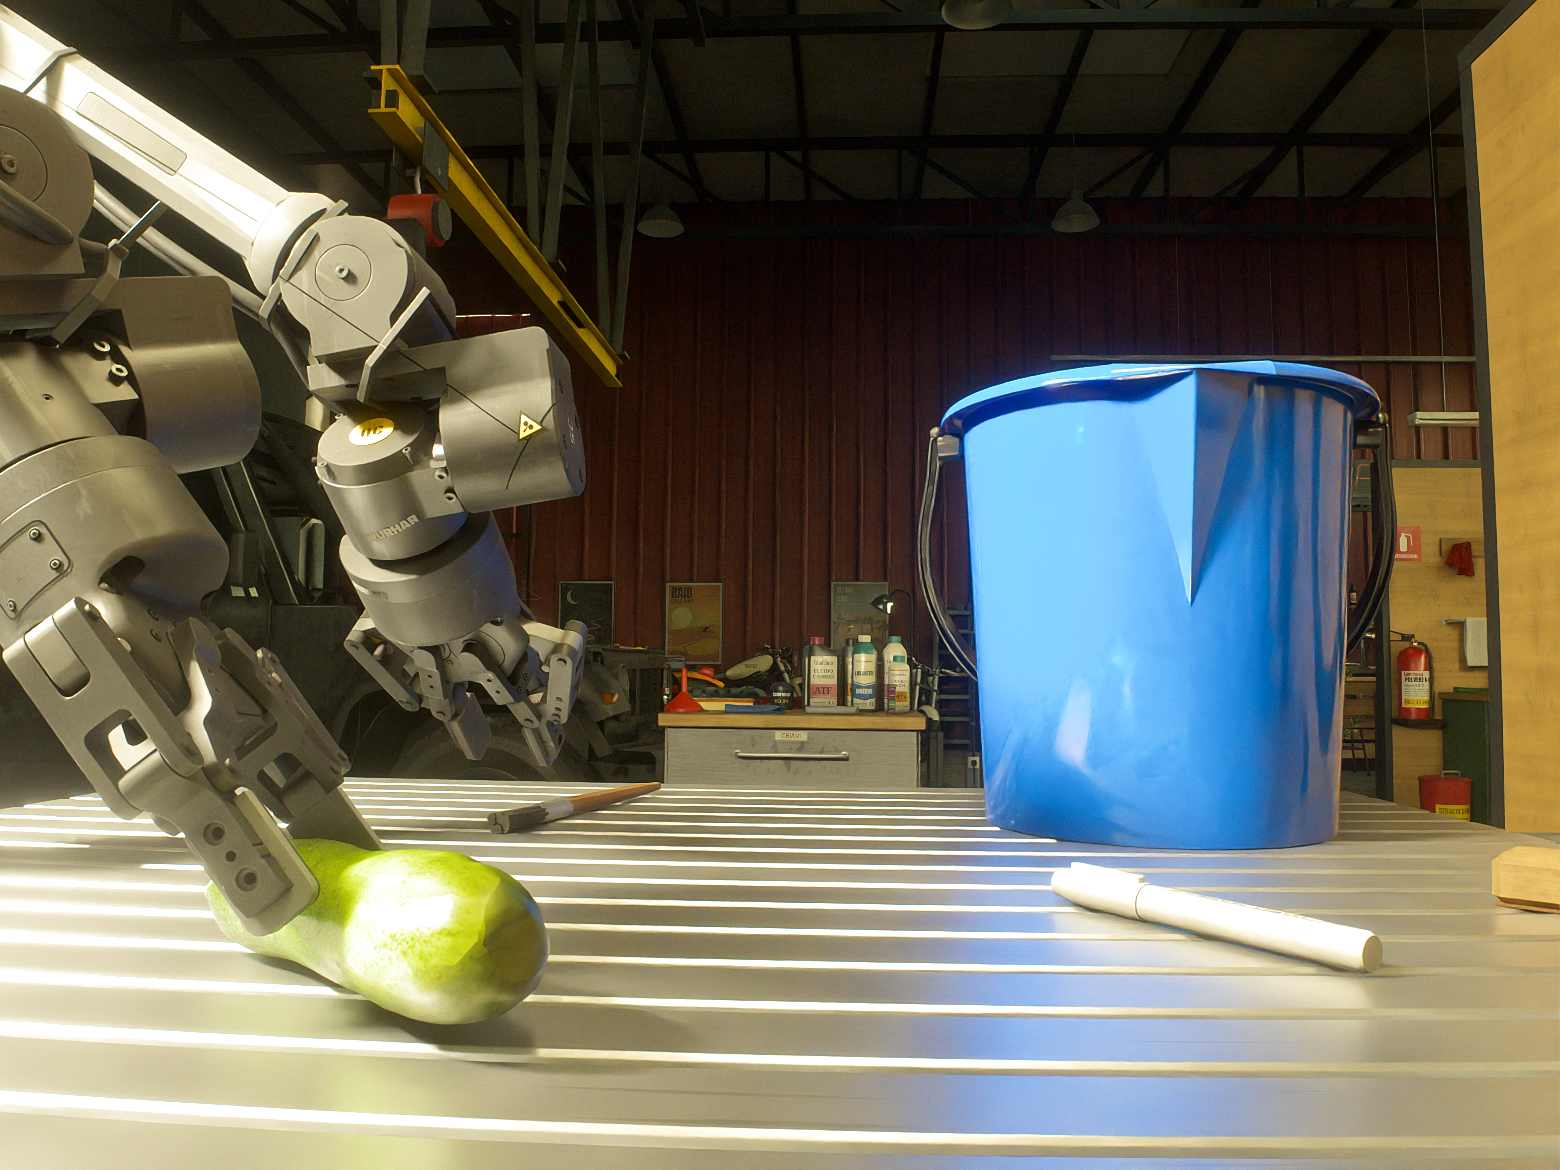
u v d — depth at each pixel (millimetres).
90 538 339
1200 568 615
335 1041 292
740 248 14103
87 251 381
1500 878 463
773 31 8032
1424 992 341
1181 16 7798
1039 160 12510
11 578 335
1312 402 630
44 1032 294
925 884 516
